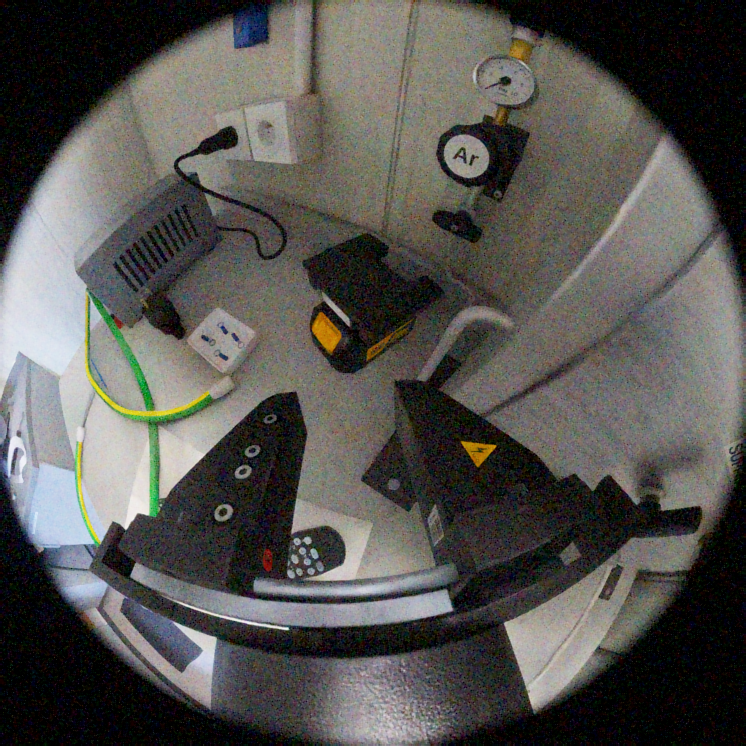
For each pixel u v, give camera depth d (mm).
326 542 178
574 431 74
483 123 96
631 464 58
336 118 180
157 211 214
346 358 241
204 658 431
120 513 166
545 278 64
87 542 343
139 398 238
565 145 93
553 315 55
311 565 167
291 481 78
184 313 300
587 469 82
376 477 225
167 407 239
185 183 225
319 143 213
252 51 93
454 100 114
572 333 54
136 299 259
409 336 303
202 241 324
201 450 223
